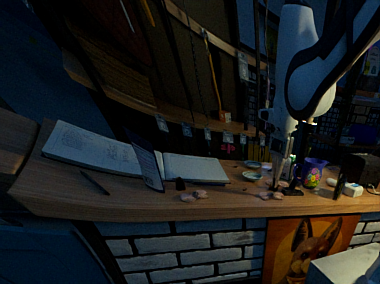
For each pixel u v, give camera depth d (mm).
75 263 816
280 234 996
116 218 686
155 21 1979
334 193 1012
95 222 709
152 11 1965
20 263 791
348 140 2546
